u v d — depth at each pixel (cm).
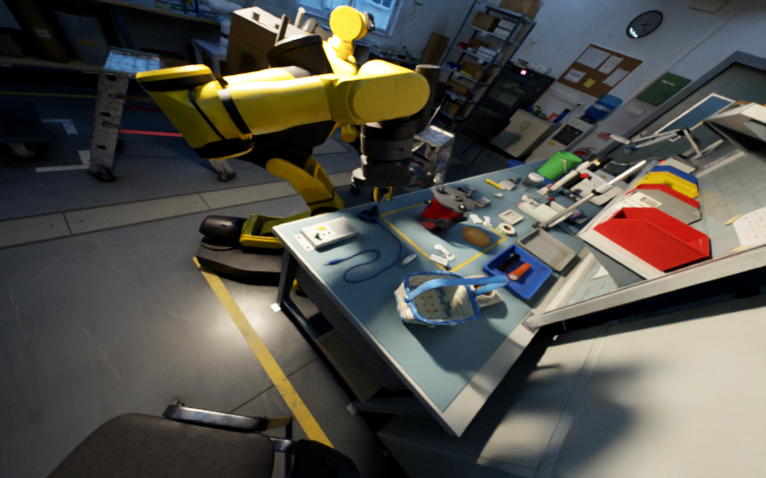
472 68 433.7
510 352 67.2
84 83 225.6
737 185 80.7
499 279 54.6
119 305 110.5
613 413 43.4
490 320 72.7
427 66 35.9
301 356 116.5
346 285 67.4
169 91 29.2
